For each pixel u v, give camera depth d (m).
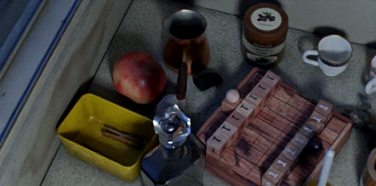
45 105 1.188
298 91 1.354
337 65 1.330
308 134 1.210
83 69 1.323
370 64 1.321
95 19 1.321
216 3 1.466
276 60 1.378
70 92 1.286
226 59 1.401
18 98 1.135
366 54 1.406
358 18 1.375
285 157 1.184
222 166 1.205
